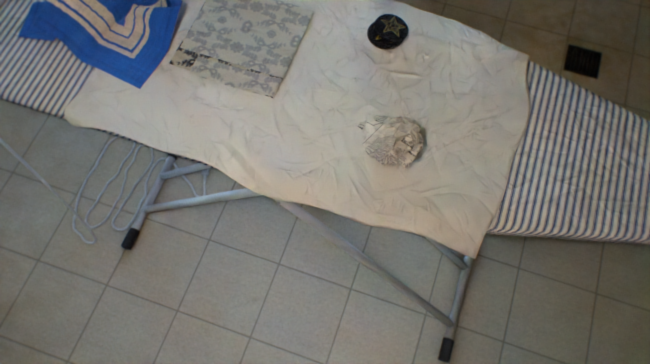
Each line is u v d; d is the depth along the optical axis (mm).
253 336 1613
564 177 831
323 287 1672
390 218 804
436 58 915
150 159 1841
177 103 879
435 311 1539
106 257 1706
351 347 1602
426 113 874
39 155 1845
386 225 809
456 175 831
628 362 1591
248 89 887
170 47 921
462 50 922
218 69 902
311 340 1609
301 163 837
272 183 825
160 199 1784
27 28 935
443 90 891
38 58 913
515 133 859
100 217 1758
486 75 903
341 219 1760
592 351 1602
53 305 1647
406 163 795
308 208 1774
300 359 1588
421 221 801
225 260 1704
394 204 810
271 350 1598
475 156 844
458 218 799
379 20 911
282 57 909
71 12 919
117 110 873
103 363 1582
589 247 1727
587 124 868
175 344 1603
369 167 835
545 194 820
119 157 1844
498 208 811
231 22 938
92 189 1797
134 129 858
